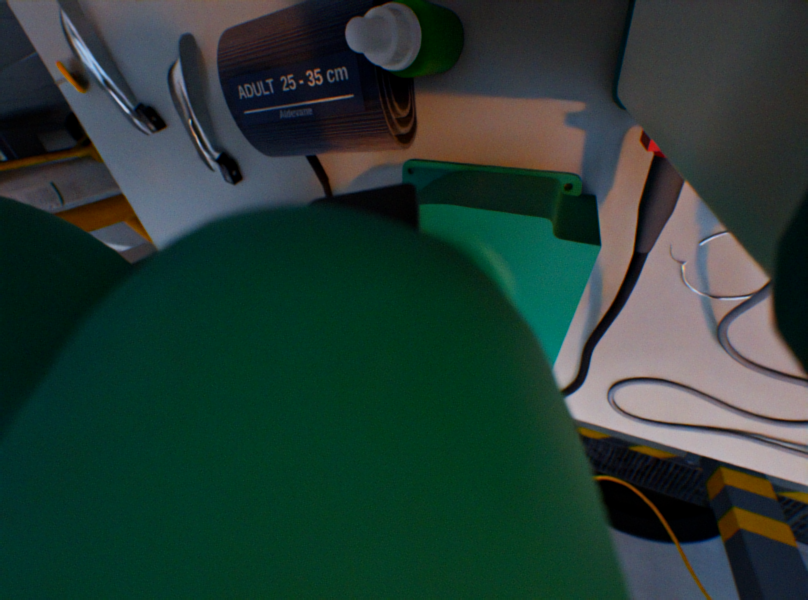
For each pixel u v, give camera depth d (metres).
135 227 1.548
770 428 0.236
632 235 0.208
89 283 0.058
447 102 0.214
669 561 1.289
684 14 0.065
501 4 0.175
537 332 0.193
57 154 1.524
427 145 0.236
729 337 0.215
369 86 0.178
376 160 0.261
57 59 0.378
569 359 0.282
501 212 0.163
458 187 0.197
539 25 0.173
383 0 0.176
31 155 1.750
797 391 0.214
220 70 0.220
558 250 0.160
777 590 0.871
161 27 0.286
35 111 1.960
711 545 1.313
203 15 0.260
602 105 0.179
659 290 0.218
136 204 0.482
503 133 0.209
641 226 0.167
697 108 0.050
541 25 0.173
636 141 0.181
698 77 0.052
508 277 0.180
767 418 0.231
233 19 0.251
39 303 0.050
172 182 0.409
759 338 0.207
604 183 0.199
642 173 0.188
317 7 0.180
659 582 1.243
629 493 1.529
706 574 1.244
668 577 1.251
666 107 0.067
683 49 0.062
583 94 0.181
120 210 1.016
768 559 0.924
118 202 1.014
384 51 0.138
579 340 0.268
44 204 1.530
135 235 2.504
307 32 0.183
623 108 0.159
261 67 0.204
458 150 0.228
